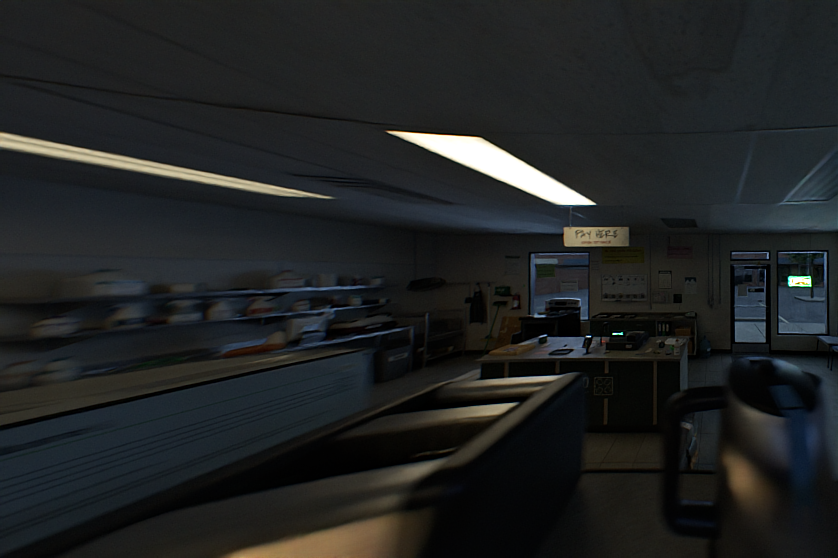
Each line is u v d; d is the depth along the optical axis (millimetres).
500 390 297
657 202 2328
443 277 4490
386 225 3780
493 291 4452
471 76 903
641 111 1027
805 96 954
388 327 3707
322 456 231
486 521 191
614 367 2189
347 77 986
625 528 269
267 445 291
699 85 889
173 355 2873
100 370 2685
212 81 1124
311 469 227
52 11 952
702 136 1206
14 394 282
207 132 1517
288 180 2113
